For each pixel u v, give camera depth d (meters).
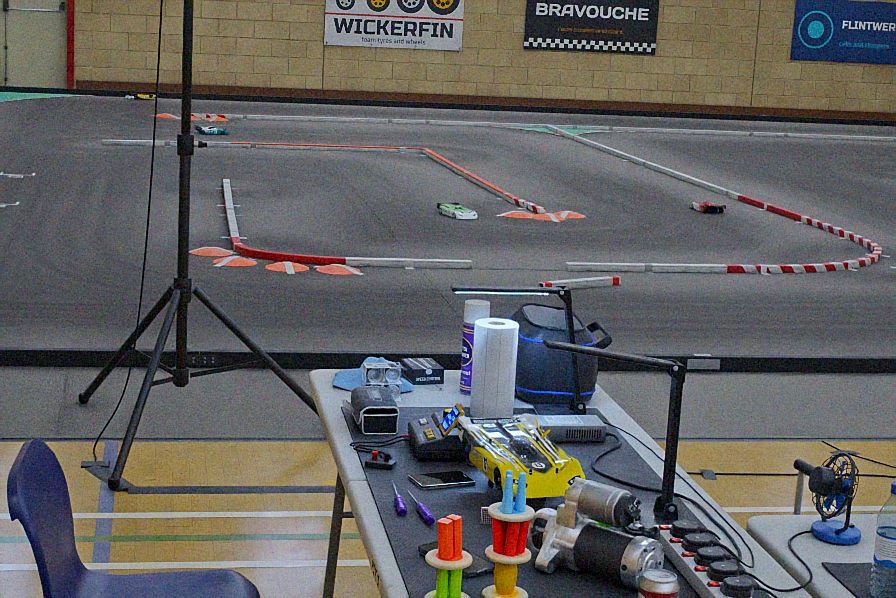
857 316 8.869
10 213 10.725
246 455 5.825
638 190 13.604
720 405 6.849
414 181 13.396
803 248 11.069
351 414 3.770
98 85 19.931
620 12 20.911
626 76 21.124
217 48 20.111
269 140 15.810
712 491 5.704
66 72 20.016
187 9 5.624
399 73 20.585
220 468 5.661
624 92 21.166
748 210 12.772
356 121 18.036
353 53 20.426
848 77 21.674
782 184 14.560
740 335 8.230
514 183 13.614
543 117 19.932
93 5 19.733
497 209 12.088
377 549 2.923
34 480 3.200
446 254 10.083
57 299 8.196
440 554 2.647
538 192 13.141
